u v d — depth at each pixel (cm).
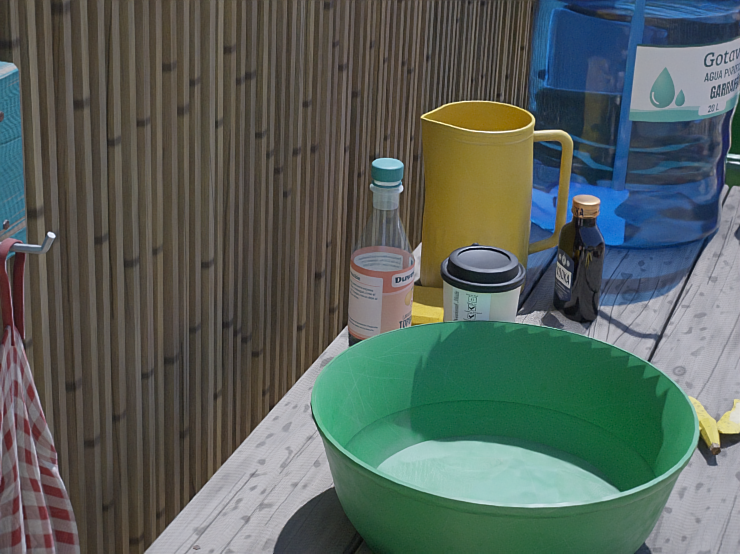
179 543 143.0
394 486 129.9
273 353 181.8
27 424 116.1
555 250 207.1
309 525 146.5
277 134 171.4
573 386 156.0
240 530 145.3
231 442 173.4
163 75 143.7
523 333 157.1
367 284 167.7
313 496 151.0
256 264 171.9
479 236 186.4
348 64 187.9
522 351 157.4
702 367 178.4
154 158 144.1
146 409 151.6
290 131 173.7
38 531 120.6
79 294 136.4
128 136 138.6
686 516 150.6
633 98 198.9
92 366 139.4
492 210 185.3
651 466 148.1
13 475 115.3
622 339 184.0
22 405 115.2
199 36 147.9
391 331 154.3
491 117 192.8
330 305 197.3
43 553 121.7
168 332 154.0
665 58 196.7
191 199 153.3
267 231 172.6
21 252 111.7
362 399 152.1
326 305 195.1
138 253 144.1
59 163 128.9
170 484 160.7
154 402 153.8
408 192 220.0
